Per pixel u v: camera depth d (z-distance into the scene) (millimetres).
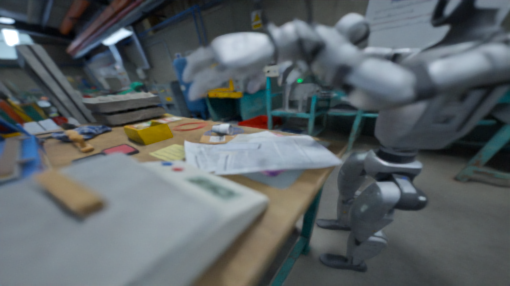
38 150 464
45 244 121
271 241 205
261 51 233
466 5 275
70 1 5008
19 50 791
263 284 604
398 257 809
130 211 147
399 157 468
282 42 242
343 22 333
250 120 2628
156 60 4243
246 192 244
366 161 562
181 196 161
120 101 801
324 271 774
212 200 203
